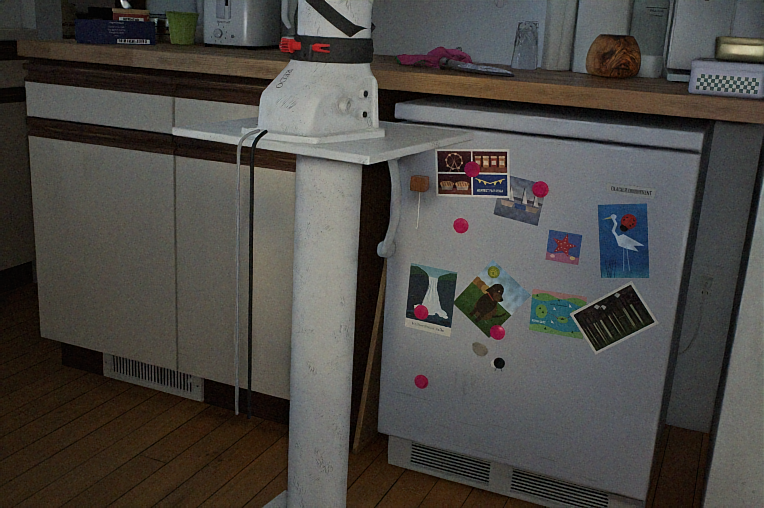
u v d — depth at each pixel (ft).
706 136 5.254
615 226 5.248
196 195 6.581
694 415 7.343
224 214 6.516
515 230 5.517
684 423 7.395
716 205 6.868
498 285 5.654
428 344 5.973
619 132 5.094
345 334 4.463
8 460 6.292
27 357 8.098
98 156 6.886
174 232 6.759
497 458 5.963
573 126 5.197
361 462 6.544
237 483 6.160
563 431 5.711
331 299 4.357
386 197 6.543
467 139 4.421
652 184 5.100
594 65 6.148
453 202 5.646
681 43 6.288
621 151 5.128
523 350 5.691
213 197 6.520
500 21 7.226
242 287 6.609
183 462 6.401
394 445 6.421
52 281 7.426
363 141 3.947
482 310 5.743
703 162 5.643
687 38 6.269
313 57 3.964
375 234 6.458
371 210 6.311
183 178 6.593
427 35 7.515
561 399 5.663
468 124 5.466
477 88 5.452
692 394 7.307
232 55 6.321
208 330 6.846
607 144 5.181
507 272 5.607
